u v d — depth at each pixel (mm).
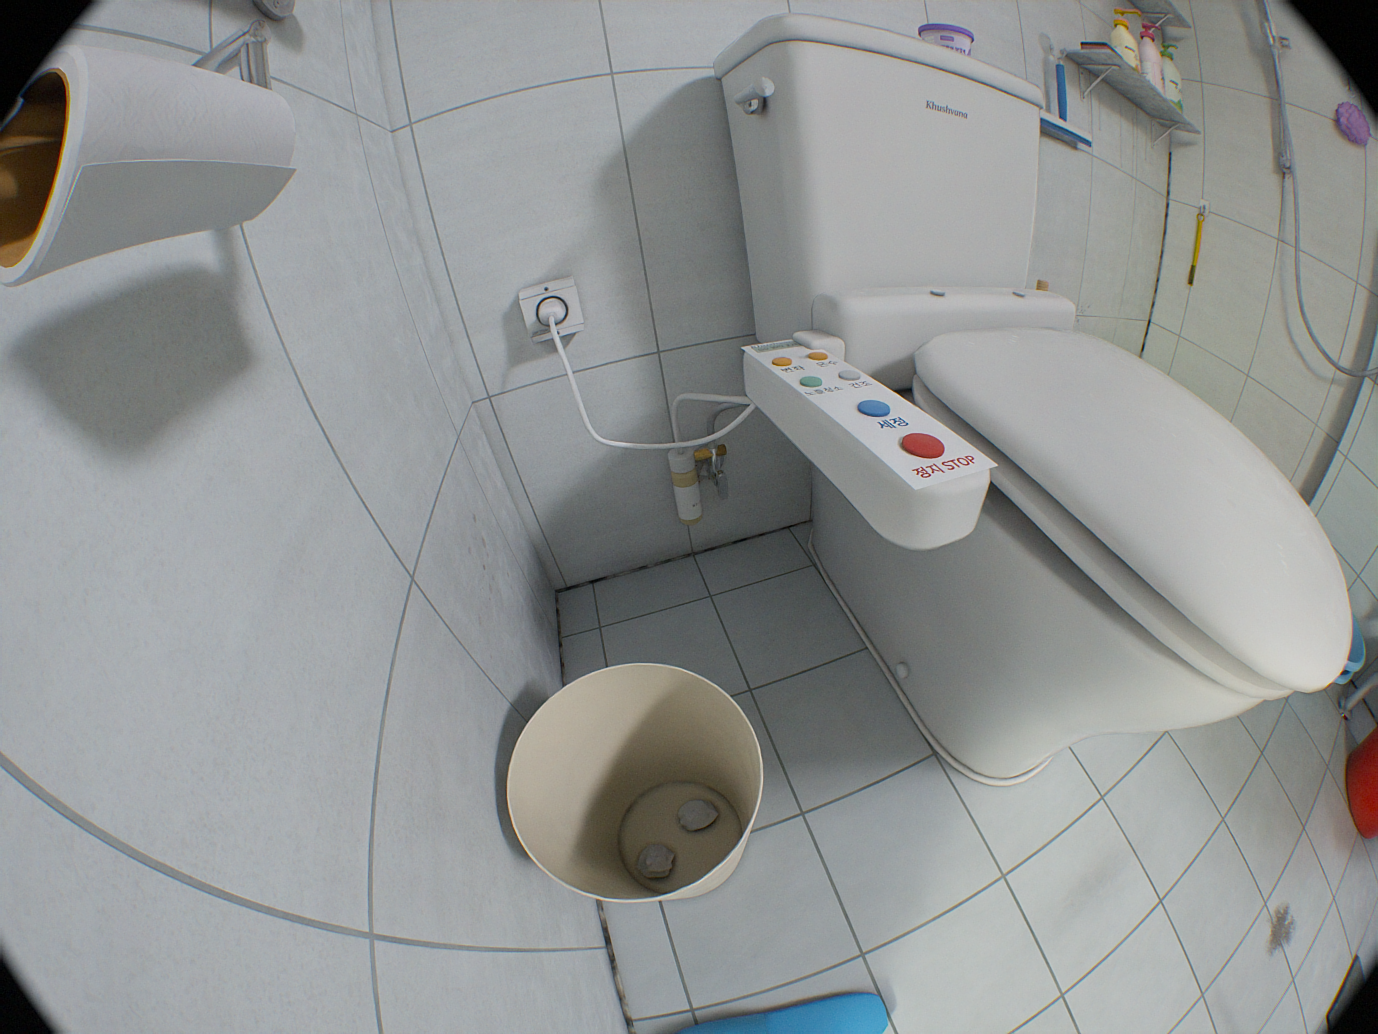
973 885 370
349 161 232
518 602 578
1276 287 323
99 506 60
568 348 570
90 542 55
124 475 72
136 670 66
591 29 296
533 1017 187
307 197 182
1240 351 514
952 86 264
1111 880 300
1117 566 181
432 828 214
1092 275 664
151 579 82
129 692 61
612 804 482
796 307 439
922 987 292
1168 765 374
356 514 244
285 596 160
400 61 251
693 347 618
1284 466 460
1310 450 364
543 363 573
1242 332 486
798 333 391
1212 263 491
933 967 307
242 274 133
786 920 391
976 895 359
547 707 362
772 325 512
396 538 293
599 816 452
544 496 706
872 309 355
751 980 340
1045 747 359
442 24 235
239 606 128
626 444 519
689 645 714
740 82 318
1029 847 381
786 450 777
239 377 140
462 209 411
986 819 428
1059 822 390
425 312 430
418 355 397
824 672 642
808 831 471
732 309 594
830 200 348
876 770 515
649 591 813
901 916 366
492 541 536
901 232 382
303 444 195
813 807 494
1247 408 546
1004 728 385
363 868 141
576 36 299
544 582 772
